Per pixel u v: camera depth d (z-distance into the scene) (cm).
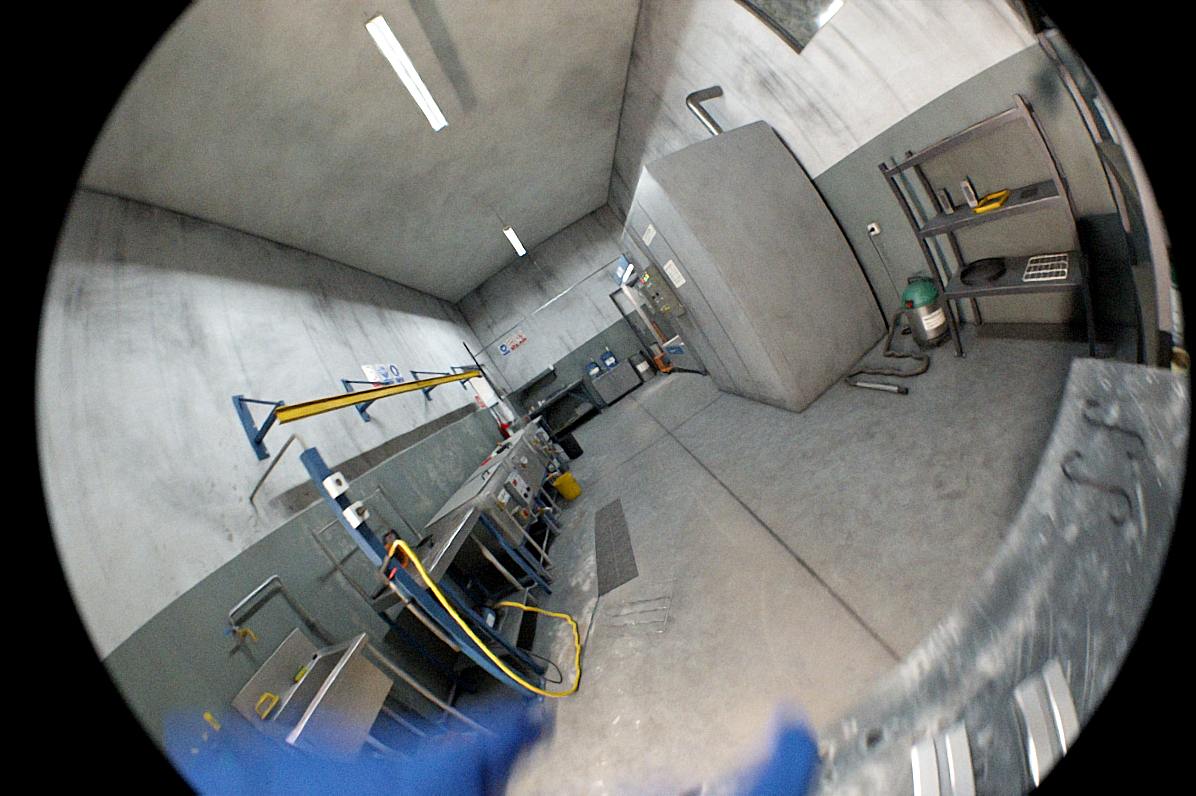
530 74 229.9
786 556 128.5
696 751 65.6
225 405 104.7
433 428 347.2
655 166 199.6
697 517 201.5
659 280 323.7
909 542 86.8
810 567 113.9
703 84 226.2
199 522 61.5
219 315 112.8
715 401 369.7
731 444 259.4
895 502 107.3
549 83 257.4
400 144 220.6
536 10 147.2
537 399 770.6
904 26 47.5
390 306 398.1
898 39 58.7
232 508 85.8
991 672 6.9
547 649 156.3
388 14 81.9
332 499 101.3
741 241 210.7
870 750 9.7
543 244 726.9
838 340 225.5
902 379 168.6
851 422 176.6
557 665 140.1
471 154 307.4
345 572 124.2
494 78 211.2
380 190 259.0
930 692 10.4
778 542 139.5
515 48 184.6
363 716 58.3
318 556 126.7
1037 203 40.0
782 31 120.7
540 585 209.9
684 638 120.3
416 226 367.5
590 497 340.1
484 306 734.1
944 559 68.5
